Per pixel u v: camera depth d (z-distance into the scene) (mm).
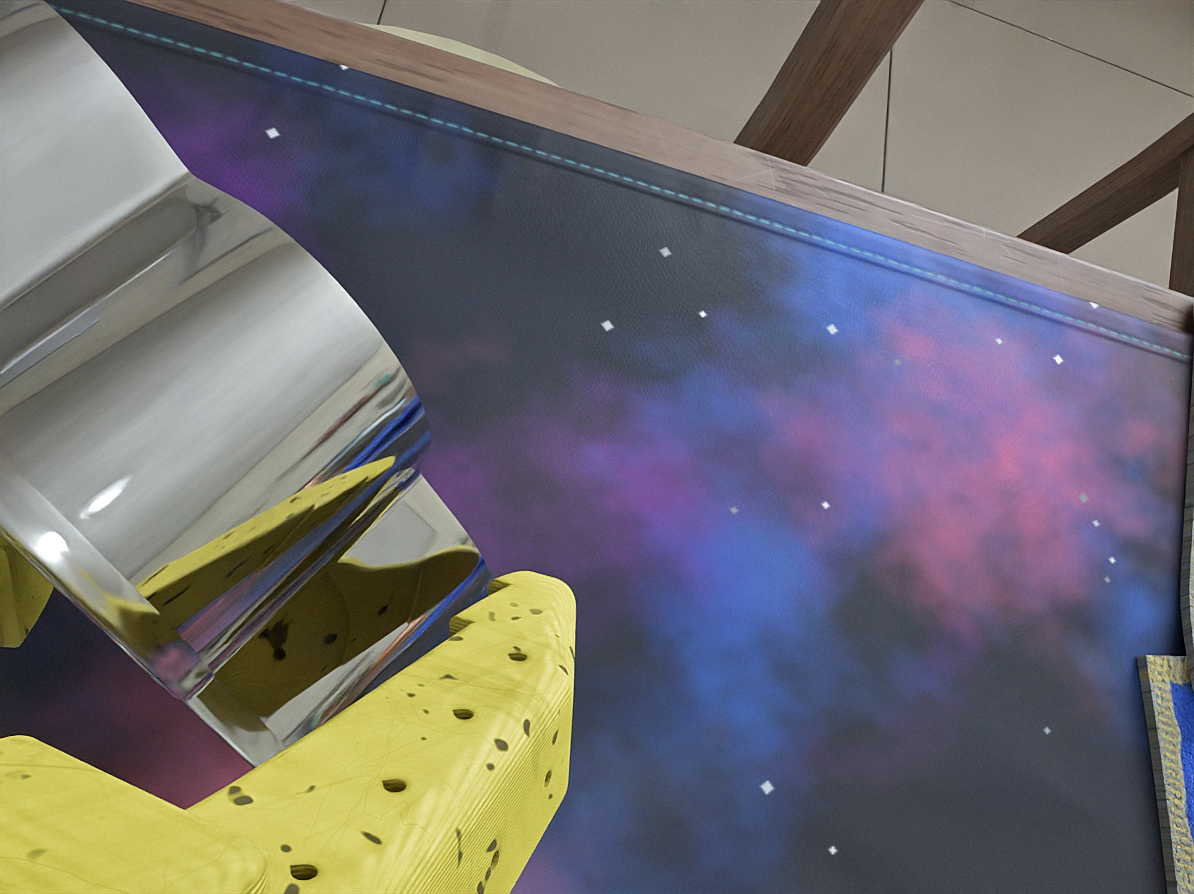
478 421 167
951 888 166
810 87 501
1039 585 188
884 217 207
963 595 183
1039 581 188
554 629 90
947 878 166
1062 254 218
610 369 176
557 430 170
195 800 139
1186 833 178
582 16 1146
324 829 61
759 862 158
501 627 89
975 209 1225
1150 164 821
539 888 148
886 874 163
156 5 175
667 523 171
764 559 174
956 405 195
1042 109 1311
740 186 199
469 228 177
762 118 541
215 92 171
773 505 177
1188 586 195
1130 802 180
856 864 162
